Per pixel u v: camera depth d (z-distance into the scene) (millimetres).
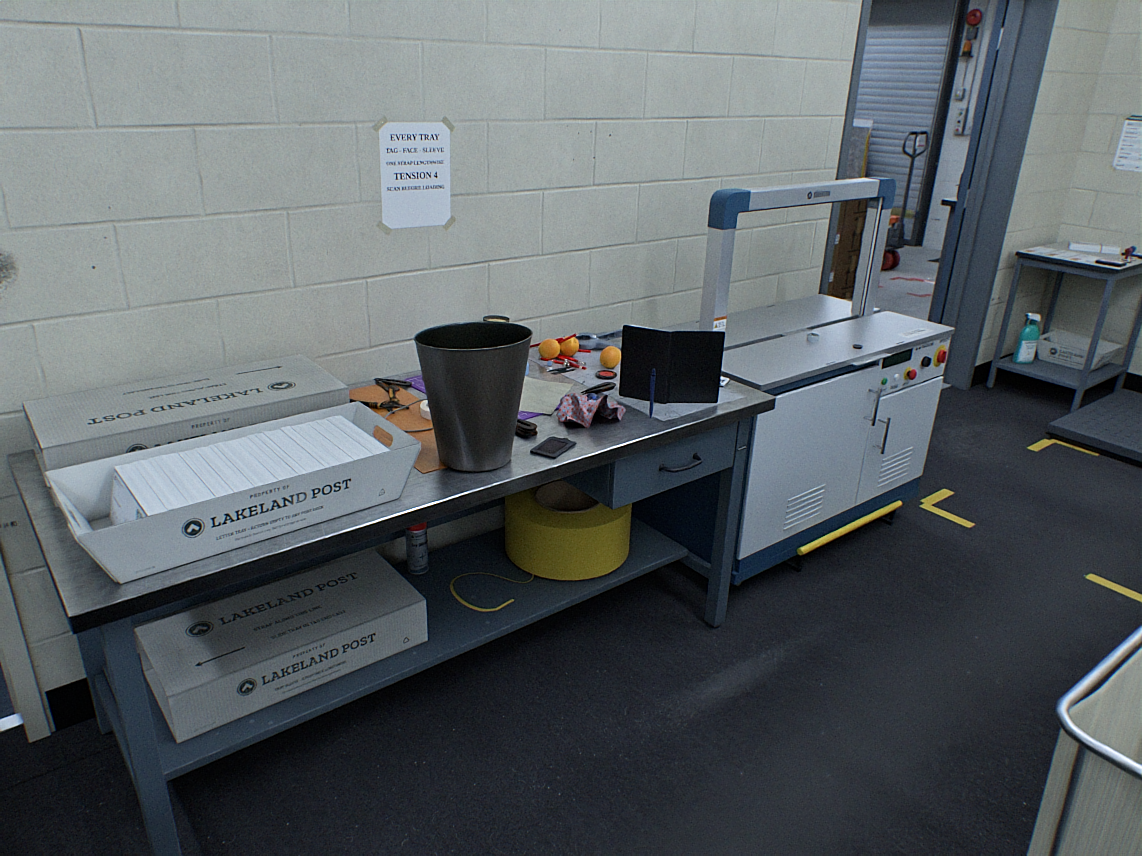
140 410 1838
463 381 1790
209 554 1546
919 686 2475
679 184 2952
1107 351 4838
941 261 5707
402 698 2370
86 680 2219
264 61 1995
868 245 3155
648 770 2150
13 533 1997
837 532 2946
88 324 1949
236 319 2156
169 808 1666
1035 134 4397
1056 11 4100
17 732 2208
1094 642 2691
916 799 2085
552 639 2633
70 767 2105
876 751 2231
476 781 2102
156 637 2023
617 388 2423
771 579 2980
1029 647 2659
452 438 1863
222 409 1855
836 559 3115
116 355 2008
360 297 2348
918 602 2872
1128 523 3430
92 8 1756
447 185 2398
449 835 1952
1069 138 4648
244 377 2045
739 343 2865
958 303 4758
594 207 2753
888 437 3078
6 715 2264
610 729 2281
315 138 2128
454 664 2511
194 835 1931
